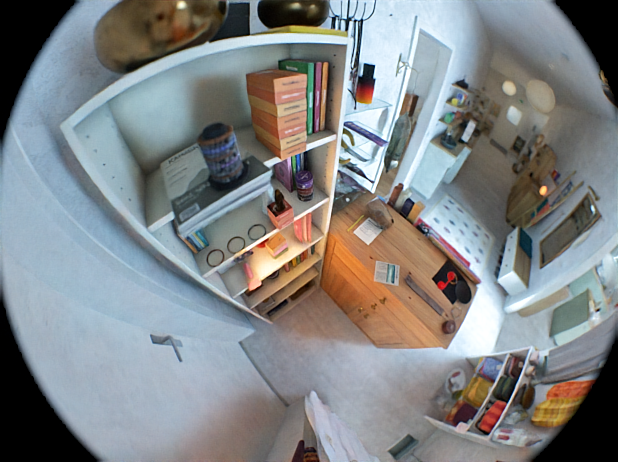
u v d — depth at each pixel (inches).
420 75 150.48
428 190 96.59
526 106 126.55
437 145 77.86
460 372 44.64
